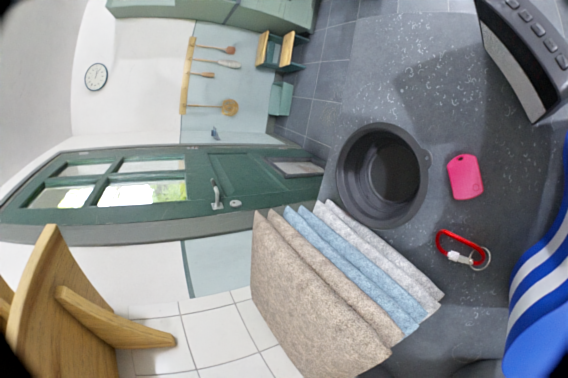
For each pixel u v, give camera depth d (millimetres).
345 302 145
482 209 135
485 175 132
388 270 197
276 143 1959
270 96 2205
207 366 193
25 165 358
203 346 230
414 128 210
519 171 93
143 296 283
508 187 106
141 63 1286
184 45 1453
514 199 99
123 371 102
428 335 161
